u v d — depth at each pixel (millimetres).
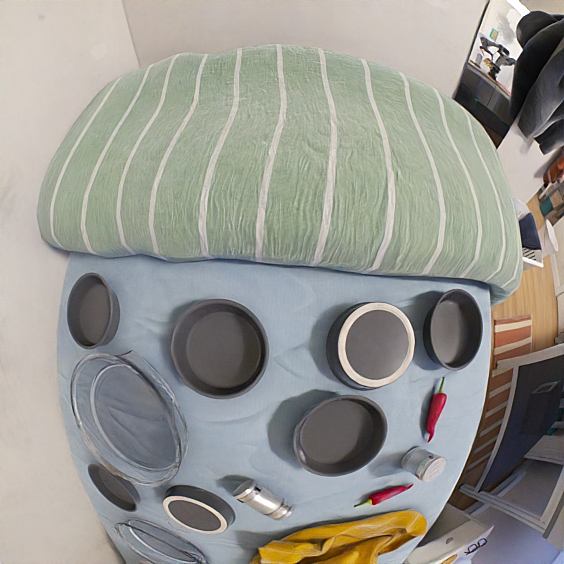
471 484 580
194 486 303
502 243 299
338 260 342
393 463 315
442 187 307
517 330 871
